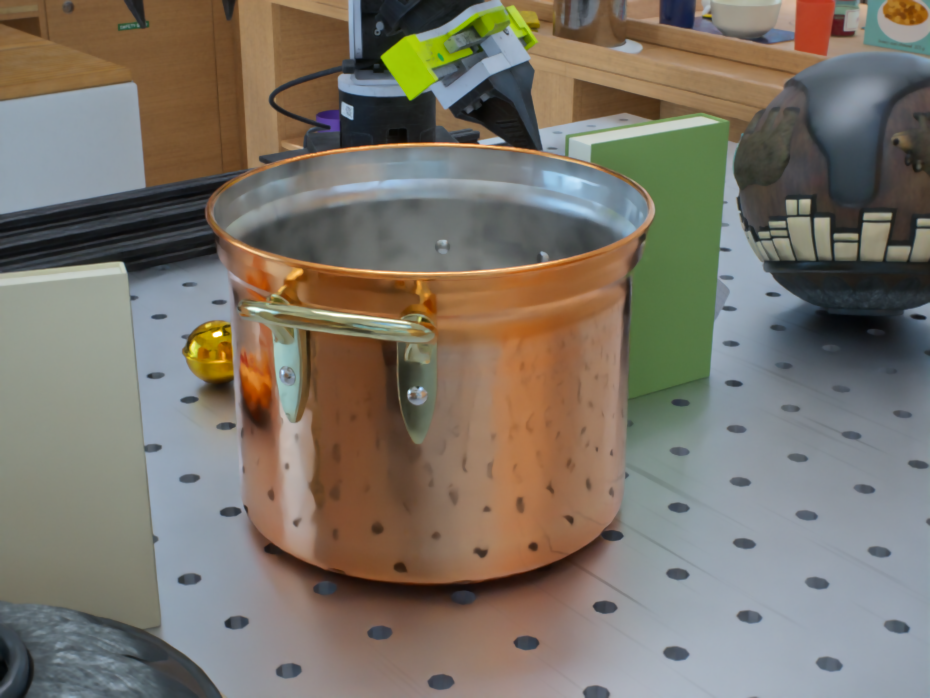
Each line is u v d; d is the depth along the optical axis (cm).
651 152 87.9
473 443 68.6
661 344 94.1
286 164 81.9
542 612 70.7
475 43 91.7
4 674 35.5
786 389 95.8
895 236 98.0
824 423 90.9
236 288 71.9
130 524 66.9
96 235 121.5
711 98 165.8
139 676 36.0
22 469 64.1
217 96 396.3
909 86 98.2
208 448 87.3
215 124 398.6
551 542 72.7
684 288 93.5
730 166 147.8
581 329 69.3
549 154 83.4
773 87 158.2
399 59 85.7
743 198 106.0
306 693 64.6
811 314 108.7
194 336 94.3
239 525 78.6
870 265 99.2
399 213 86.1
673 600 71.8
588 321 69.5
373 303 65.2
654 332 93.3
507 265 86.7
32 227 125.2
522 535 71.5
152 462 85.5
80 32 365.8
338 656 67.2
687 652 67.7
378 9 128.3
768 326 106.3
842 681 65.5
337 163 84.2
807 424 90.8
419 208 86.2
